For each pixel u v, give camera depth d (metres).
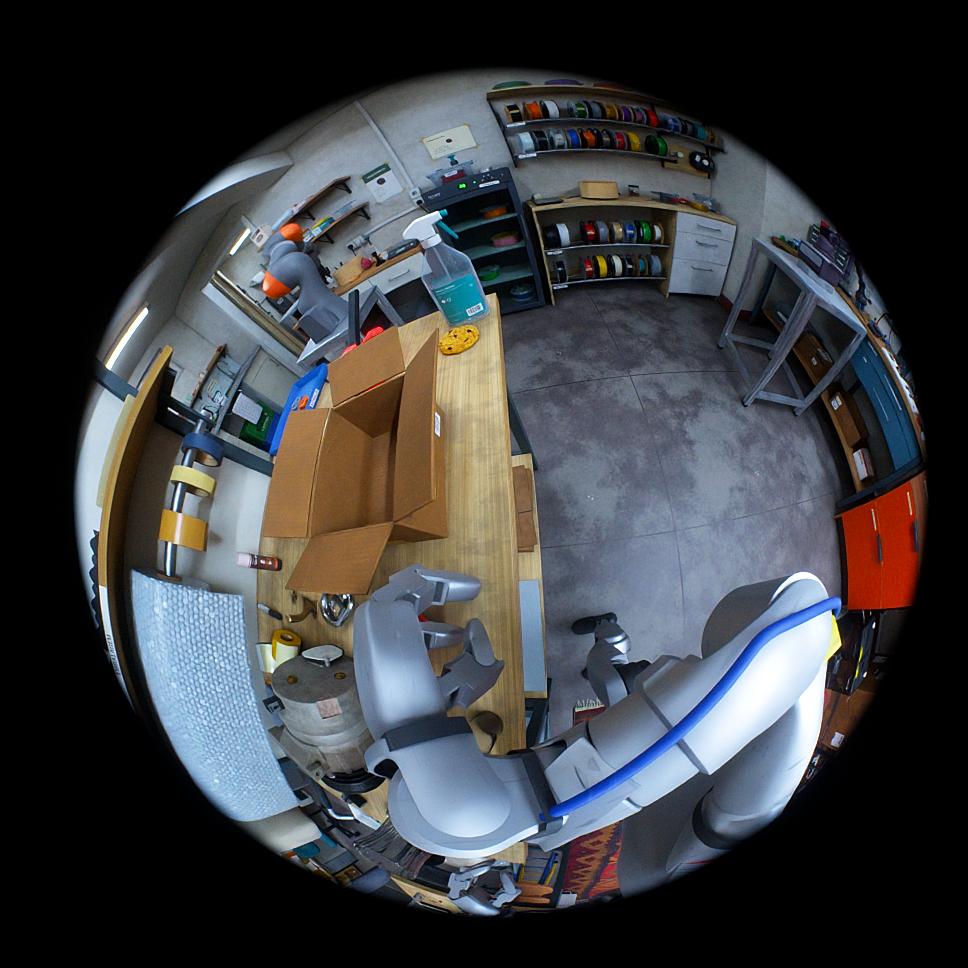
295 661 0.215
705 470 1.016
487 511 0.311
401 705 0.081
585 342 1.444
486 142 0.500
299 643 0.321
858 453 0.423
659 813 0.066
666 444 1.116
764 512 0.846
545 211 1.069
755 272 0.694
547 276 1.383
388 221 1.021
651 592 0.948
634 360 1.306
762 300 0.835
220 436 1.408
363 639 0.104
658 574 0.962
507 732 0.217
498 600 0.274
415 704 0.085
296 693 0.157
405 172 0.652
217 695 0.123
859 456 0.416
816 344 0.570
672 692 0.061
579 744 0.065
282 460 0.270
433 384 0.204
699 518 0.968
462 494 0.328
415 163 0.600
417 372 0.243
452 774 0.053
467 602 0.283
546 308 1.652
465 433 0.356
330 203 0.700
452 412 0.376
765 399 0.882
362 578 0.179
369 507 0.364
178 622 0.109
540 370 1.465
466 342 0.409
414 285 1.656
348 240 1.080
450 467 0.346
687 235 0.801
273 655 0.278
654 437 1.145
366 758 0.058
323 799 0.224
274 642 0.284
